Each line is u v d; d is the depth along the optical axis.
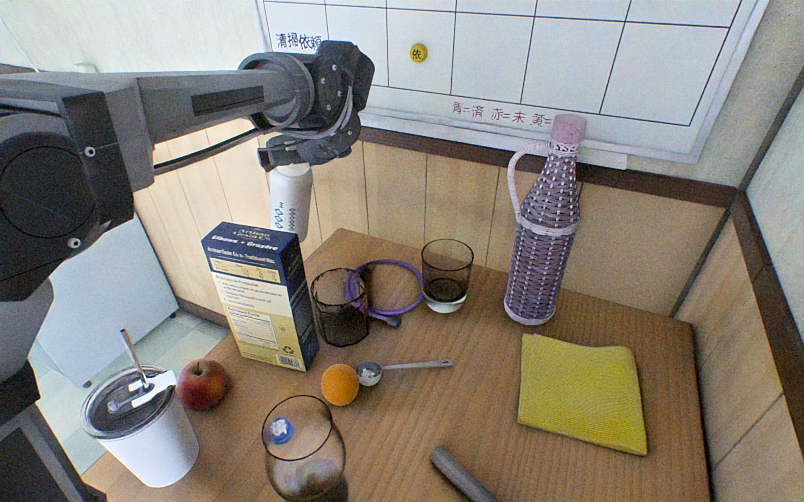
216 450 0.497
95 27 1.021
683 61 0.553
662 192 0.662
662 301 0.770
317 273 0.756
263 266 0.478
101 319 1.388
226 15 0.840
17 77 0.198
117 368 1.464
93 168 0.174
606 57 0.588
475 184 0.804
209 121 0.260
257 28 0.799
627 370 0.553
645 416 0.527
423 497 0.454
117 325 1.447
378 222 0.968
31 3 1.073
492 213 0.824
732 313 0.537
